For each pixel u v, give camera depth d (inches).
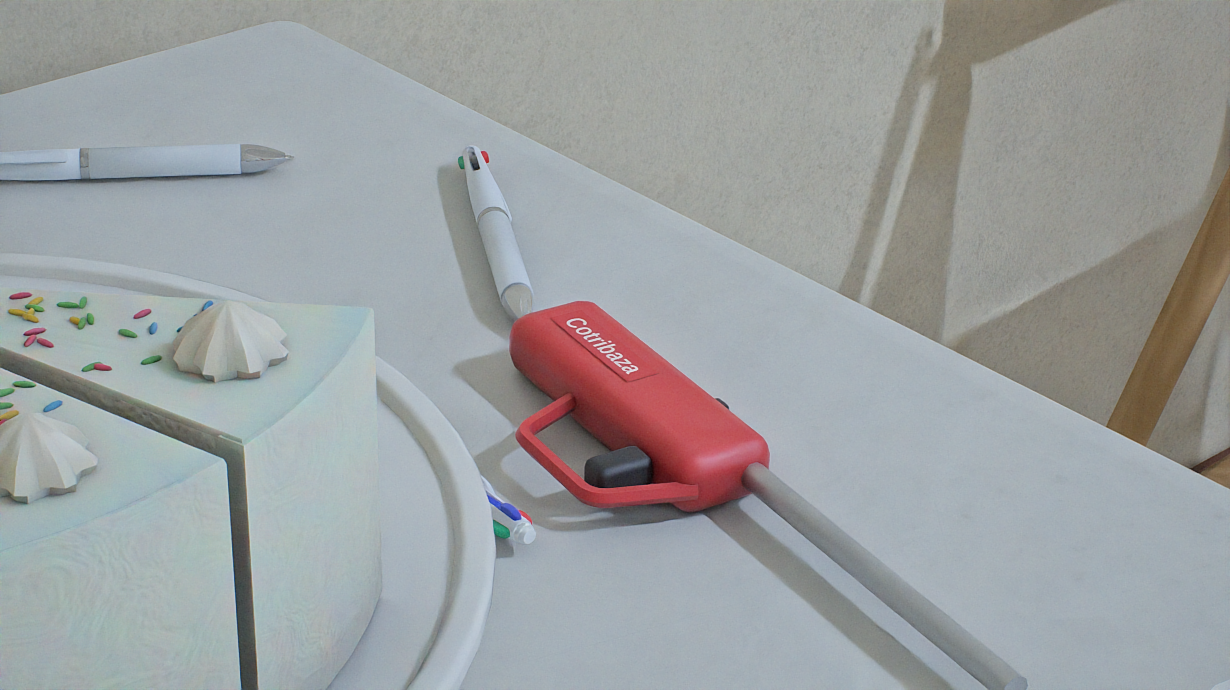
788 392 32.92
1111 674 27.52
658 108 57.88
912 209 65.95
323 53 43.03
